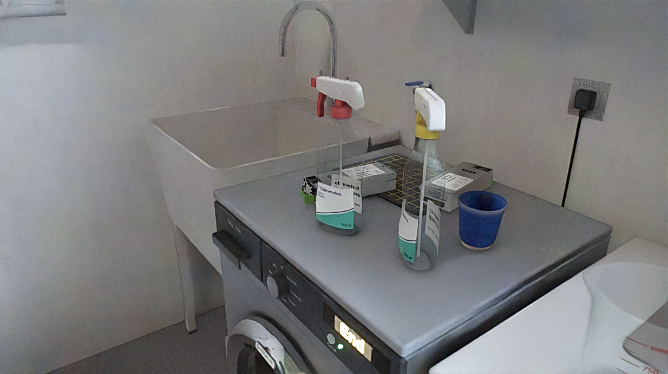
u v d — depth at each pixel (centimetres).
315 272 74.7
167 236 175.4
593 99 94.2
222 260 109.4
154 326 184.5
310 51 173.3
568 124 101.2
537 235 86.5
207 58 162.5
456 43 120.1
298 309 81.4
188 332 183.5
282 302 86.2
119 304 172.6
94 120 147.4
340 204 82.5
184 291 175.5
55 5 125.5
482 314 69.1
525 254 80.3
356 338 67.7
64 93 139.9
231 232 99.3
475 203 84.2
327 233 86.2
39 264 151.3
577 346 59.8
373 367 66.0
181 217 148.0
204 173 116.8
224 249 97.5
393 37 137.6
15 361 156.5
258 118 175.2
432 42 126.3
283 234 85.7
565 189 103.3
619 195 95.8
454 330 65.7
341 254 79.7
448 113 127.5
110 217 160.3
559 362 57.2
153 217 169.7
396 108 143.4
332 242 83.3
